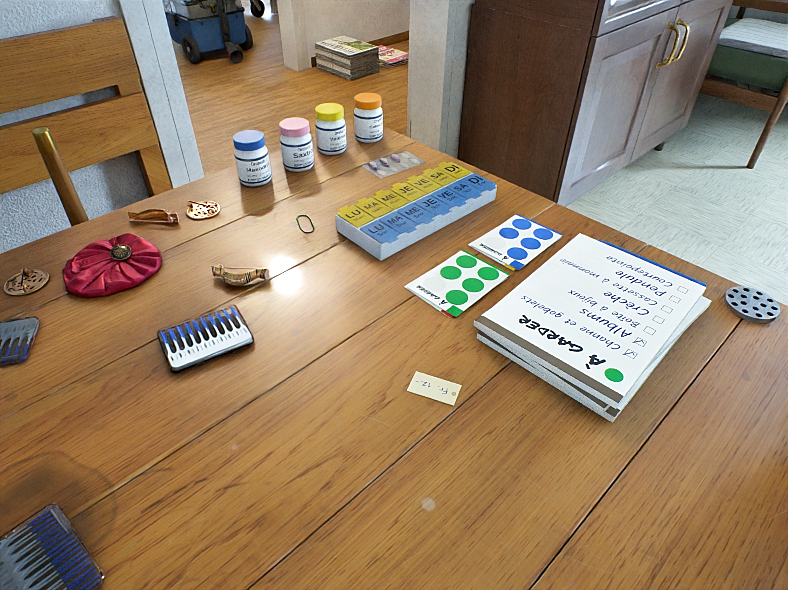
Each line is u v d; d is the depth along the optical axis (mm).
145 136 1173
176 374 513
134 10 1082
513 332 525
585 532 400
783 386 507
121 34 1052
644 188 2273
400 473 436
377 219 674
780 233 2026
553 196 1863
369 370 518
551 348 509
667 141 2615
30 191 1116
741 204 2180
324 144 845
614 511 413
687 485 430
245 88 3108
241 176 773
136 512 410
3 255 653
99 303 588
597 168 1984
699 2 1903
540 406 487
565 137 1726
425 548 391
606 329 529
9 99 971
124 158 1218
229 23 3396
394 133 919
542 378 510
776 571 380
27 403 486
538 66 1683
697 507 416
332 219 717
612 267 603
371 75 3283
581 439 461
